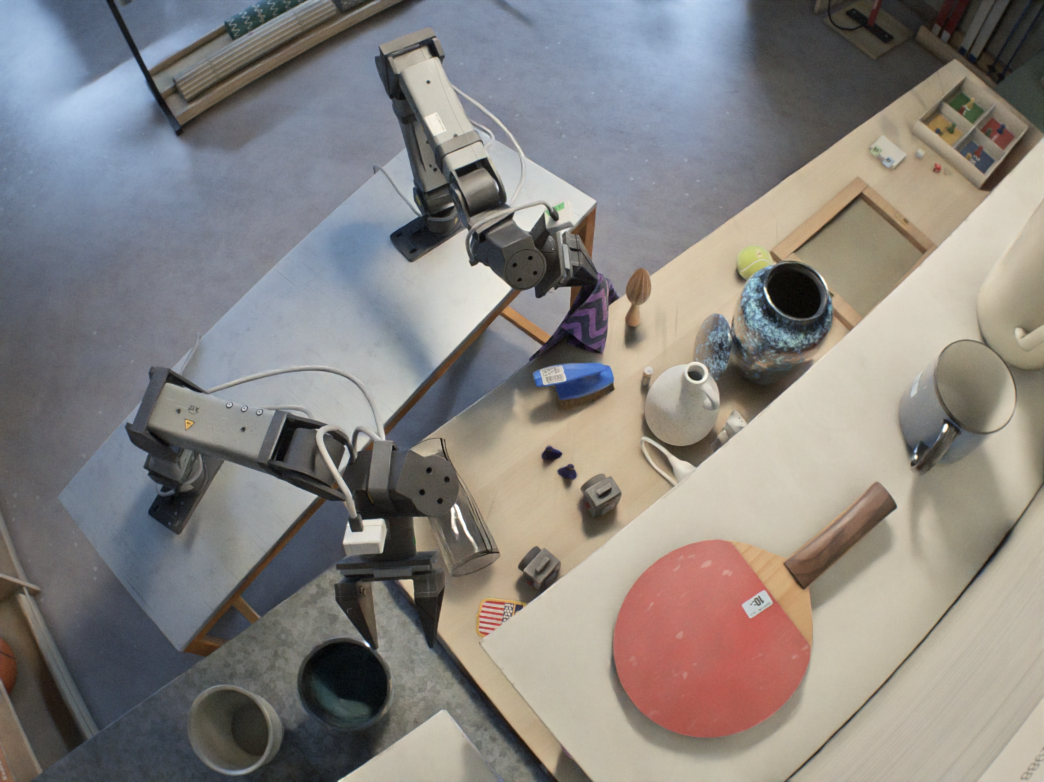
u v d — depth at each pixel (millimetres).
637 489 1176
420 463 722
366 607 785
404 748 570
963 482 584
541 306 2327
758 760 498
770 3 2976
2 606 1823
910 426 585
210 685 1082
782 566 547
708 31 2877
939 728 358
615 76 2754
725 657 521
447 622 1093
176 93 2744
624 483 1181
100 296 2389
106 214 2546
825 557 540
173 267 2427
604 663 535
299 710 1070
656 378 1255
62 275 2436
